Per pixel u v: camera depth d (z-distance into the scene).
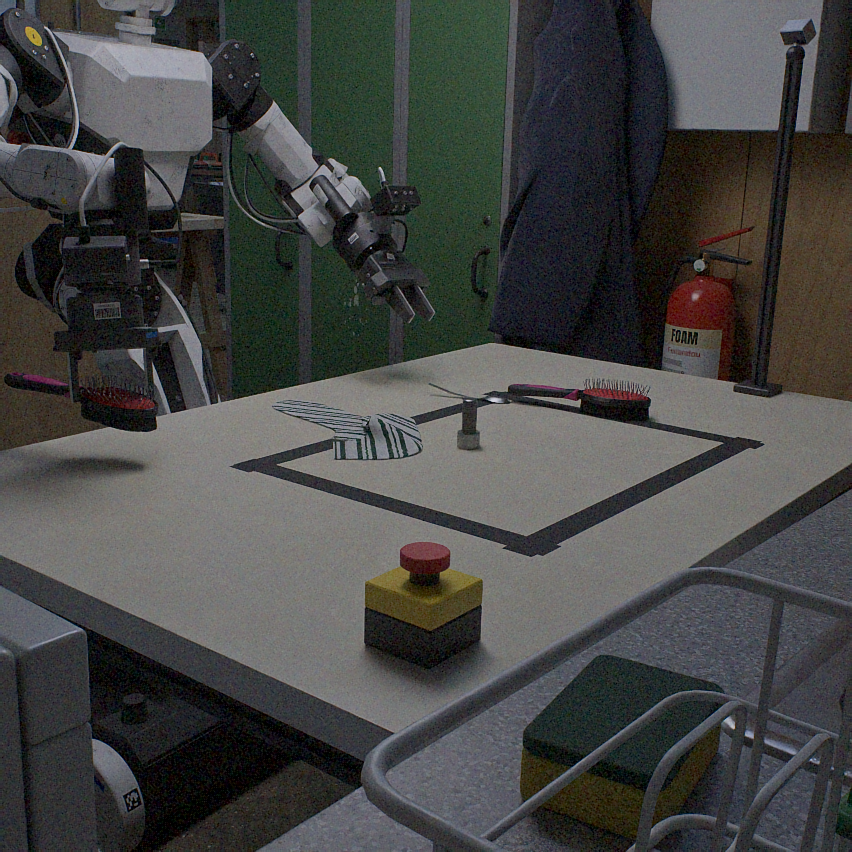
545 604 0.962
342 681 0.818
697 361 2.325
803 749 0.342
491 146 2.233
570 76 2.145
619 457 1.413
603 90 2.195
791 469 1.382
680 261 2.372
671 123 2.280
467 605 0.863
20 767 0.444
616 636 0.640
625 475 1.338
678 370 2.349
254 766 2.107
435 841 0.256
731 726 0.539
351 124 2.470
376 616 0.863
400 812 0.262
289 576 1.007
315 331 2.668
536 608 0.954
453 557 1.063
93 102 1.696
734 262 2.289
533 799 0.352
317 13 2.477
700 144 2.407
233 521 1.144
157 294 1.937
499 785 0.491
